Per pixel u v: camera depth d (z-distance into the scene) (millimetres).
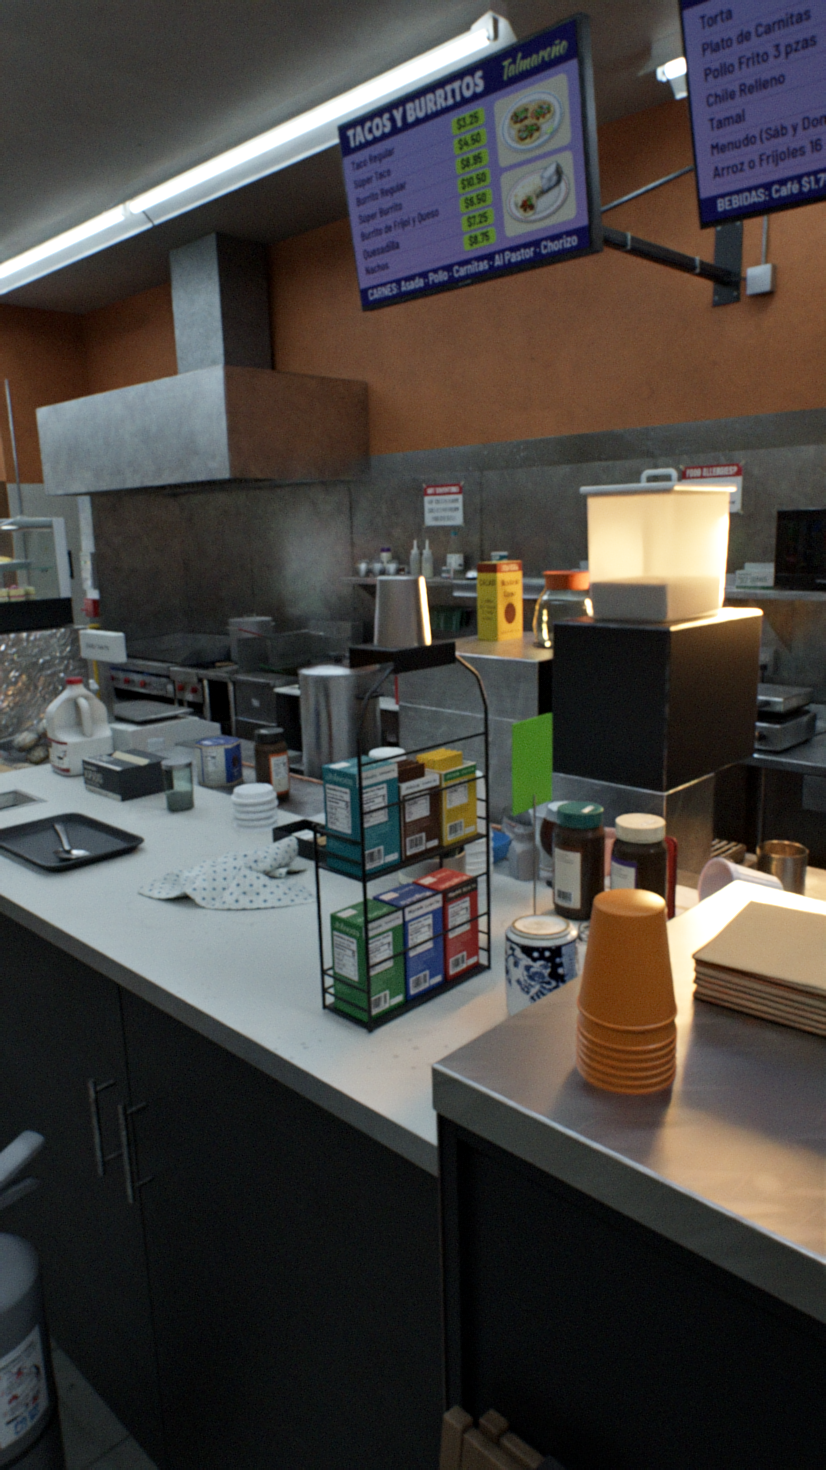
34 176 4638
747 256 3889
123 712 3739
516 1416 839
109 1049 1539
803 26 2024
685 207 4033
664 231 4115
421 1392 1100
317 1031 1221
